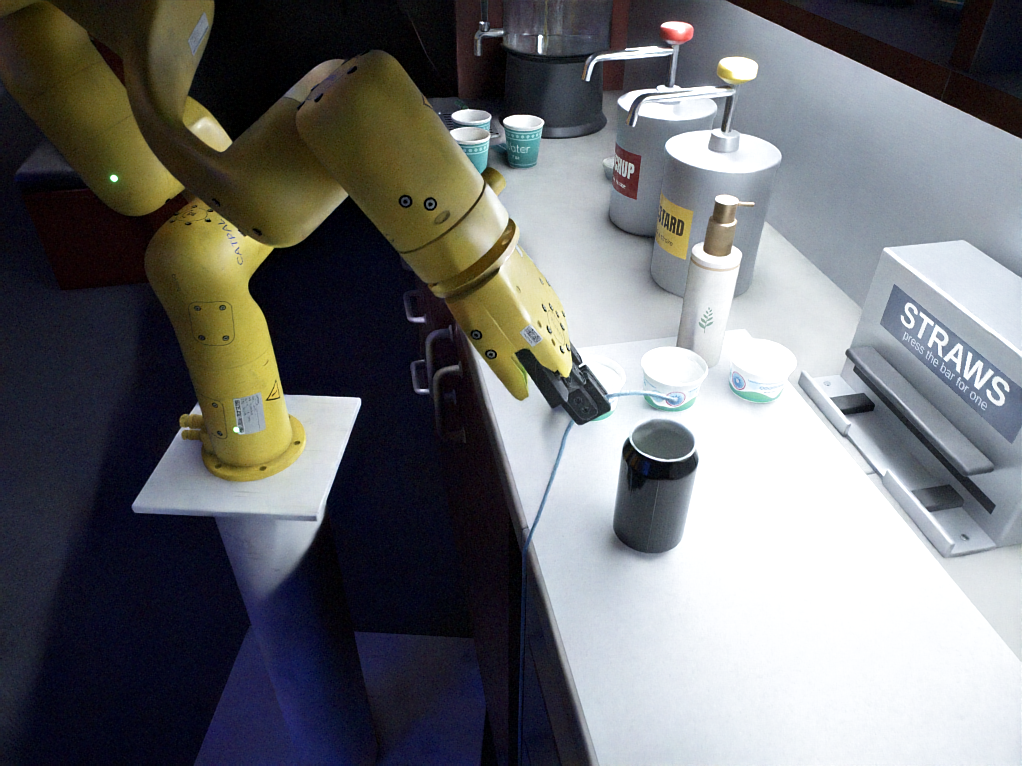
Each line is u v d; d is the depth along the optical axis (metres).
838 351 0.949
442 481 2.026
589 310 1.021
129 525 1.891
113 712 1.501
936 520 0.715
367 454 2.107
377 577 1.771
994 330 0.670
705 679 0.587
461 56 1.706
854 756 0.540
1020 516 0.670
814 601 0.647
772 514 0.726
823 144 1.071
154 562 1.799
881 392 0.827
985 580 0.667
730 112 0.946
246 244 0.778
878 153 0.960
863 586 0.660
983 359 0.681
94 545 1.839
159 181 0.714
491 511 0.954
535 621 0.912
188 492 0.882
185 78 0.537
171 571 1.779
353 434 2.174
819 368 0.920
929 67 0.538
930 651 0.609
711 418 0.841
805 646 0.611
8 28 0.644
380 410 2.262
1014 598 0.652
